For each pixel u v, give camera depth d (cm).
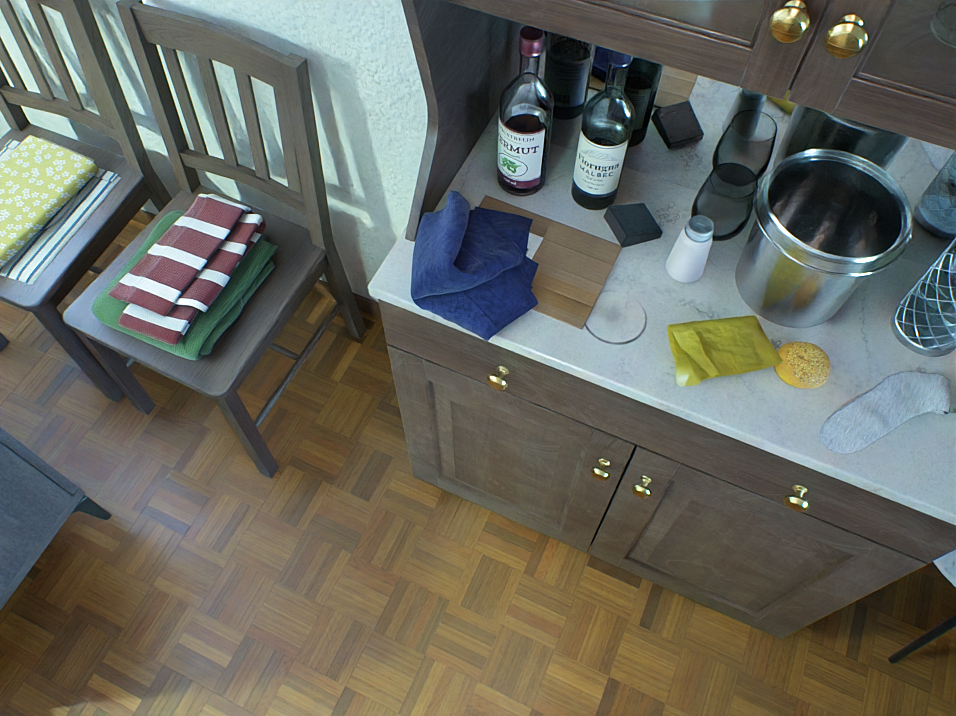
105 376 195.8
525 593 178.9
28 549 163.2
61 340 178.5
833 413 105.4
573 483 146.4
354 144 159.5
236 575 181.0
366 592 179.0
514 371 119.2
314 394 205.2
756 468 111.2
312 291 221.6
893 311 113.3
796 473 107.5
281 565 182.2
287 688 168.6
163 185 192.2
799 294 105.1
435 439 159.3
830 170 107.3
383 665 170.9
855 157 104.9
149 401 200.1
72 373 208.4
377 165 161.9
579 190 121.2
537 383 119.1
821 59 71.4
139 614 176.5
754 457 108.9
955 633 174.4
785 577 139.2
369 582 180.2
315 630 174.7
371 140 156.0
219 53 145.3
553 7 79.2
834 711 166.3
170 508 189.3
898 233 100.2
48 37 163.9
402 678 169.6
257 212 178.5
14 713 166.0
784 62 73.2
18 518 156.9
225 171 171.3
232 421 167.3
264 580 180.4
